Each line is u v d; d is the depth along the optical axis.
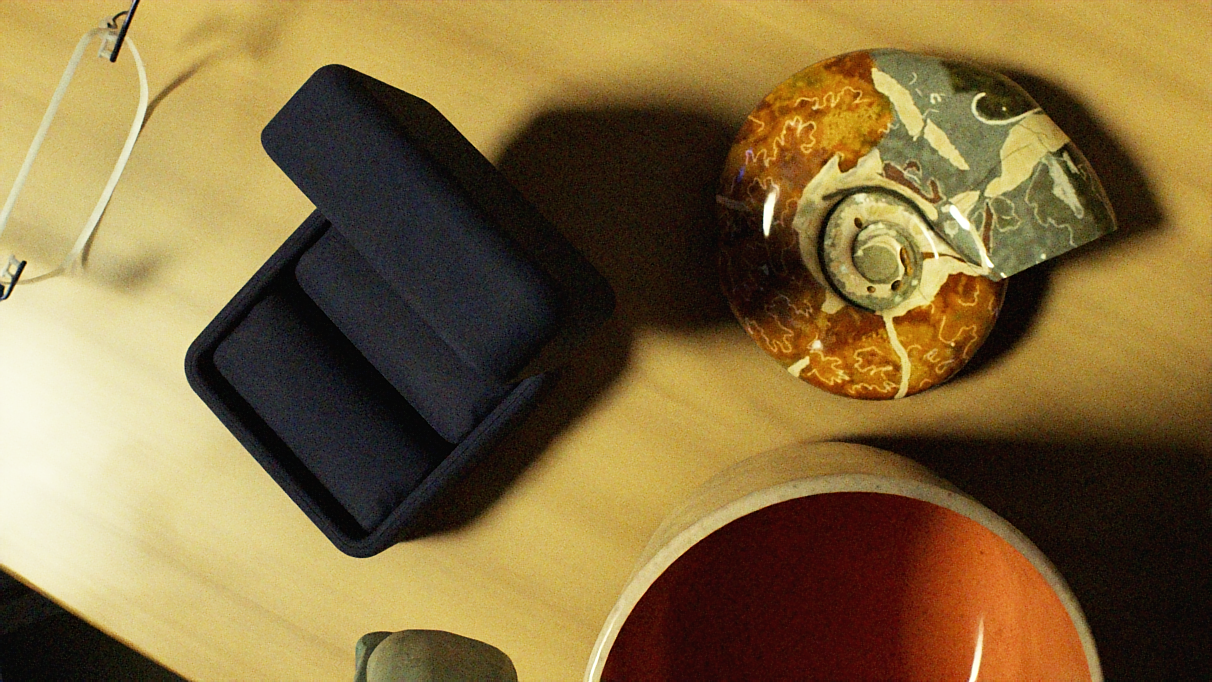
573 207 0.280
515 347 0.204
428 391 0.262
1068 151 0.247
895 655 0.273
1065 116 0.270
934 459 0.273
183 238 0.289
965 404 0.272
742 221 0.261
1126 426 0.269
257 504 0.287
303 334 0.266
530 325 0.203
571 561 0.280
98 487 0.291
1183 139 0.267
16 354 0.293
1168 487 0.268
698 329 0.278
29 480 0.293
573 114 0.280
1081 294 0.270
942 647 0.272
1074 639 0.198
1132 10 0.268
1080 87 0.270
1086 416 0.270
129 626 0.290
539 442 0.281
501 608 0.282
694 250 0.278
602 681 0.214
